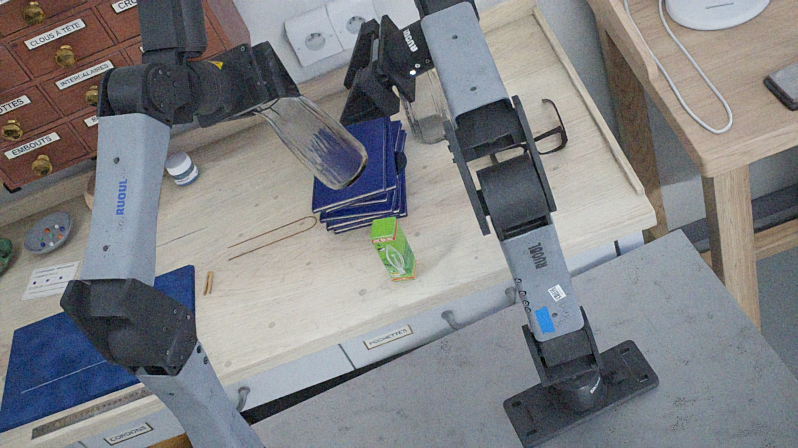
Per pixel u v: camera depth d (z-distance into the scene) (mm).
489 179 891
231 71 1074
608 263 1293
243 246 1614
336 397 1293
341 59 1799
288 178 1698
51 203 1881
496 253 1413
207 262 1617
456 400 1225
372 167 1515
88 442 1528
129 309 870
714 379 1124
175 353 933
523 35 1753
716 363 1137
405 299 1411
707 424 1089
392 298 1421
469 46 956
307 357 1485
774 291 2195
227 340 1477
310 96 1822
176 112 1014
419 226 1506
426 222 1506
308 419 1283
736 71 1405
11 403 1532
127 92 927
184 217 1722
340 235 1552
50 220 1837
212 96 1032
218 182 1759
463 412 1209
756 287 1578
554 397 1153
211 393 998
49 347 1594
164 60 990
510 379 1219
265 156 1765
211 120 1118
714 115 1359
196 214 1717
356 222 1526
